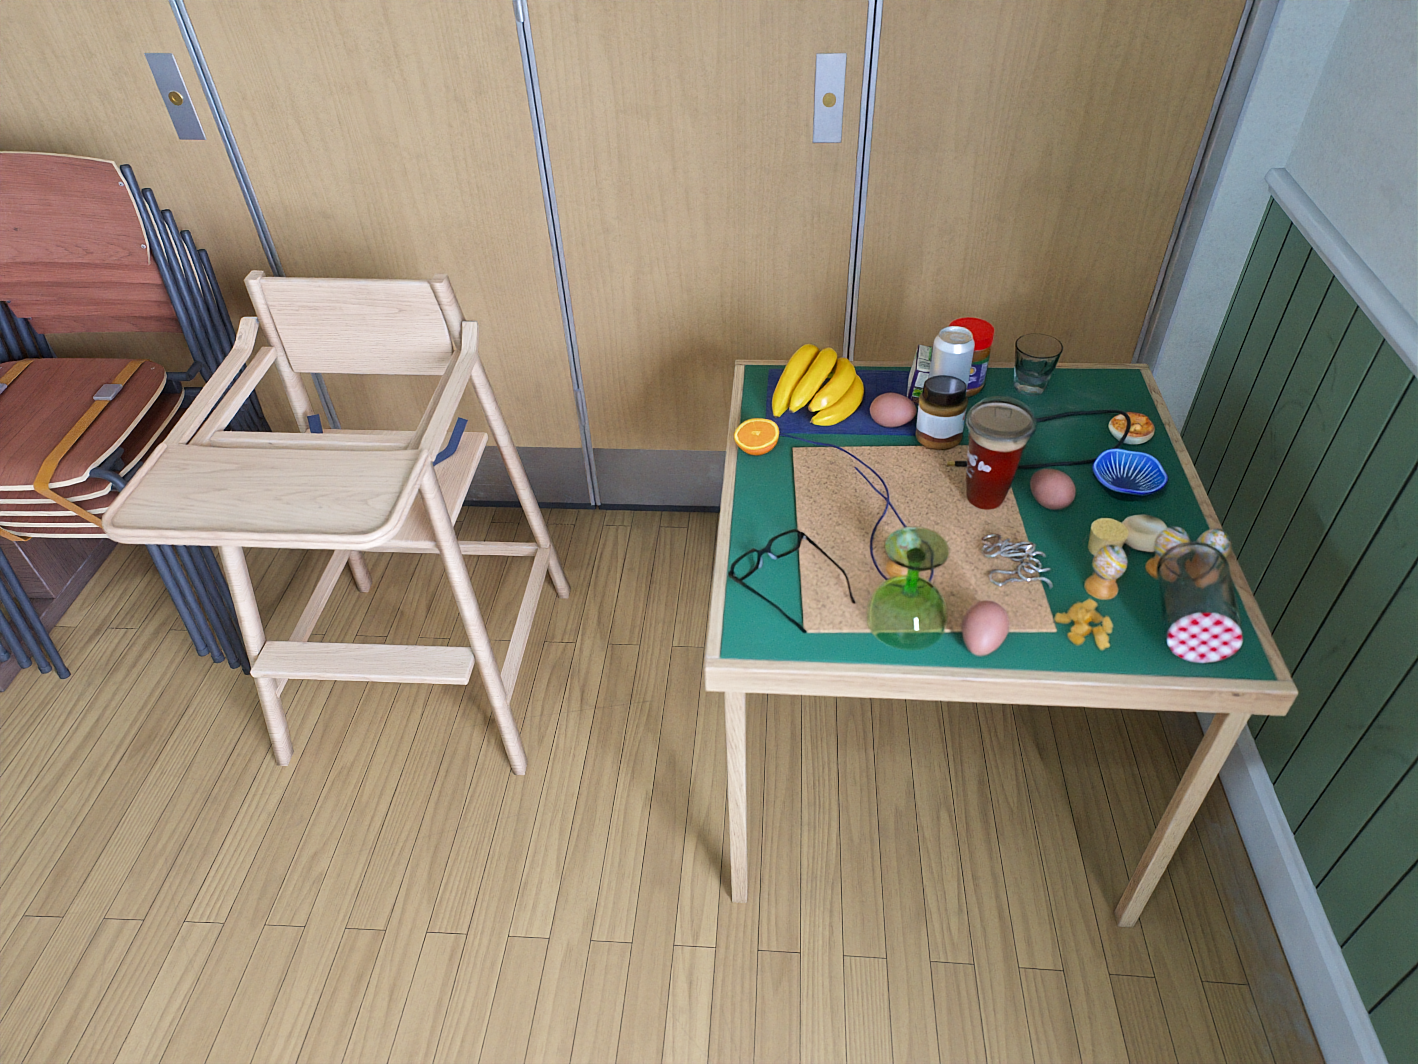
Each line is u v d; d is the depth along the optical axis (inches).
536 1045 64.90
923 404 63.37
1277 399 71.87
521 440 97.35
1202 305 80.37
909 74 71.72
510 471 81.38
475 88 74.65
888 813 76.39
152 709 86.22
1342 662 62.79
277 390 95.41
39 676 89.42
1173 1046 63.84
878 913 70.60
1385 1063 57.94
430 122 76.65
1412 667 56.12
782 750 80.89
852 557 57.68
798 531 57.79
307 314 70.61
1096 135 73.72
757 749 81.04
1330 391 64.98
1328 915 63.92
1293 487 69.16
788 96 73.33
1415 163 57.77
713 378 90.70
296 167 79.98
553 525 102.08
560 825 76.51
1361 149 63.15
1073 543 58.24
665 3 69.73
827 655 52.53
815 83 72.49
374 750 82.23
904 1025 65.08
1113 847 73.85
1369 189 62.09
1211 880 71.82
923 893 71.60
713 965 68.26
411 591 95.69
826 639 53.35
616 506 102.84
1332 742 63.67
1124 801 76.62
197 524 57.23
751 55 71.60
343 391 94.89
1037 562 56.69
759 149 76.12
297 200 81.90
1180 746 80.14
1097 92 71.71
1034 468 63.41
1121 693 50.99
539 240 82.63
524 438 97.15
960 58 70.77
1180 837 61.26
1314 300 67.35
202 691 87.48
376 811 78.00
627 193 79.27
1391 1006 57.61
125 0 72.58
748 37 70.81
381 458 61.28
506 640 90.65
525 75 73.62
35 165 71.14
